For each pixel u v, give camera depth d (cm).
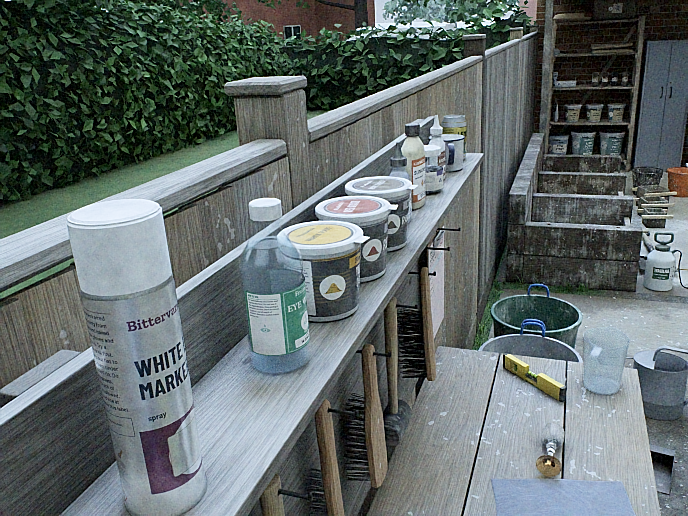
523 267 451.0
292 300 64.9
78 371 50.1
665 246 424.4
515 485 137.0
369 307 82.2
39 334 60.5
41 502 47.4
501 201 477.2
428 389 174.8
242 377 67.2
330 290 76.6
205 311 67.6
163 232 43.3
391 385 132.3
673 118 721.0
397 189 97.7
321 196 97.6
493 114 391.1
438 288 180.7
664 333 374.0
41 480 47.2
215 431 58.3
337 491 97.7
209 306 68.3
